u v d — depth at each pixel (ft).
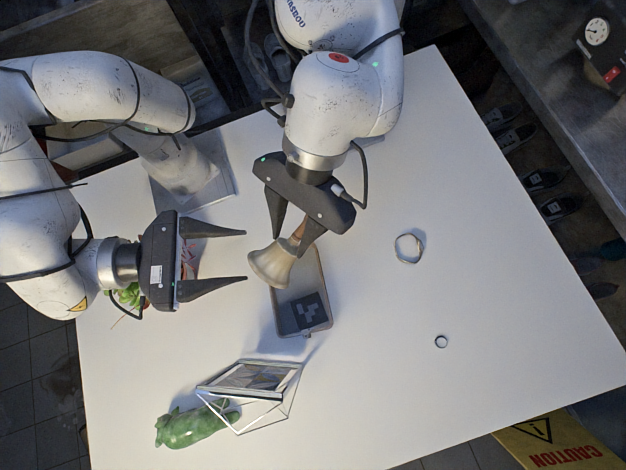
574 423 3.458
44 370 5.371
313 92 1.029
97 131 5.792
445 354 2.233
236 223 2.709
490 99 4.990
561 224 4.342
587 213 4.339
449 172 2.596
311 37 1.102
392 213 2.562
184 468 2.242
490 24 2.646
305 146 1.165
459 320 2.282
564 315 2.207
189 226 1.725
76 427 5.054
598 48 2.253
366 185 1.259
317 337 2.372
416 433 2.125
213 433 2.138
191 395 2.371
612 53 2.178
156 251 1.654
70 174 5.611
